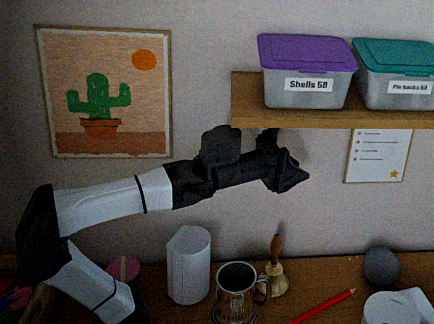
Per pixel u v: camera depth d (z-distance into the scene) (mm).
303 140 1158
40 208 792
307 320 1128
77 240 1163
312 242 1302
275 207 1229
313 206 1250
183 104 1062
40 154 1051
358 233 1319
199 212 1193
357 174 1226
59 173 1079
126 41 975
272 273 1171
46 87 986
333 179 1224
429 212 1333
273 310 1141
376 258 1219
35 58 961
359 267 1292
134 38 976
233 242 1253
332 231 1298
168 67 1015
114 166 1096
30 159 1052
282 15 1016
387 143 1201
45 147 1046
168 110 1056
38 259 760
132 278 1063
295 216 1253
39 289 994
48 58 962
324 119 908
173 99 1052
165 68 1014
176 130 1086
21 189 1079
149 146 1086
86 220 798
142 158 1096
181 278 1091
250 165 943
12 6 912
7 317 980
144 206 844
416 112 975
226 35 1012
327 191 1237
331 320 1135
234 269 1115
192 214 1192
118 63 992
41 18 931
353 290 1214
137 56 993
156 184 847
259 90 980
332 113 930
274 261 1168
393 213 1310
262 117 885
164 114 1059
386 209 1300
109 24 959
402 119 942
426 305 1154
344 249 1335
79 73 986
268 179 969
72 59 971
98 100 1018
